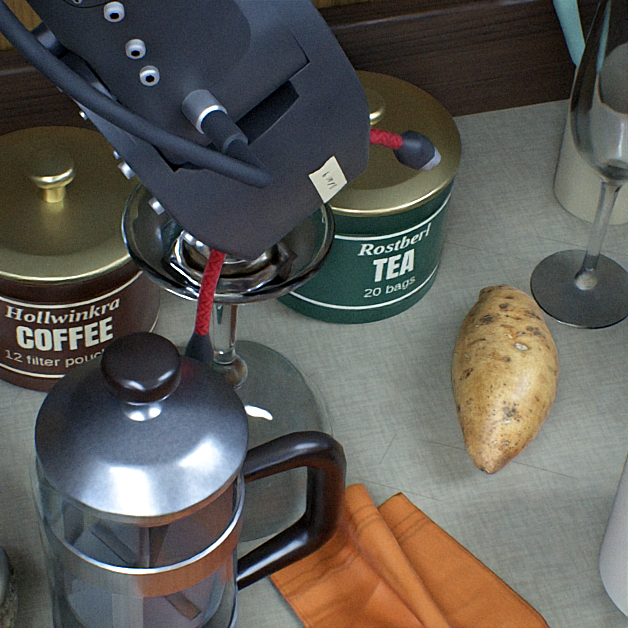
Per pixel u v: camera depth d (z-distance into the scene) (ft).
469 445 2.773
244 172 1.733
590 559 2.733
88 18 1.728
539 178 3.309
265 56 1.856
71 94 1.641
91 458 2.102
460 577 2.685
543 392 2.785
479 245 3.180
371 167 2.857
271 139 1.959
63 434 2.131
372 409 2.907
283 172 2.007
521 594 2.682
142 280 2.799
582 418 2.923
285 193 2.042
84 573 2.222
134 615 2.262
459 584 2.677
